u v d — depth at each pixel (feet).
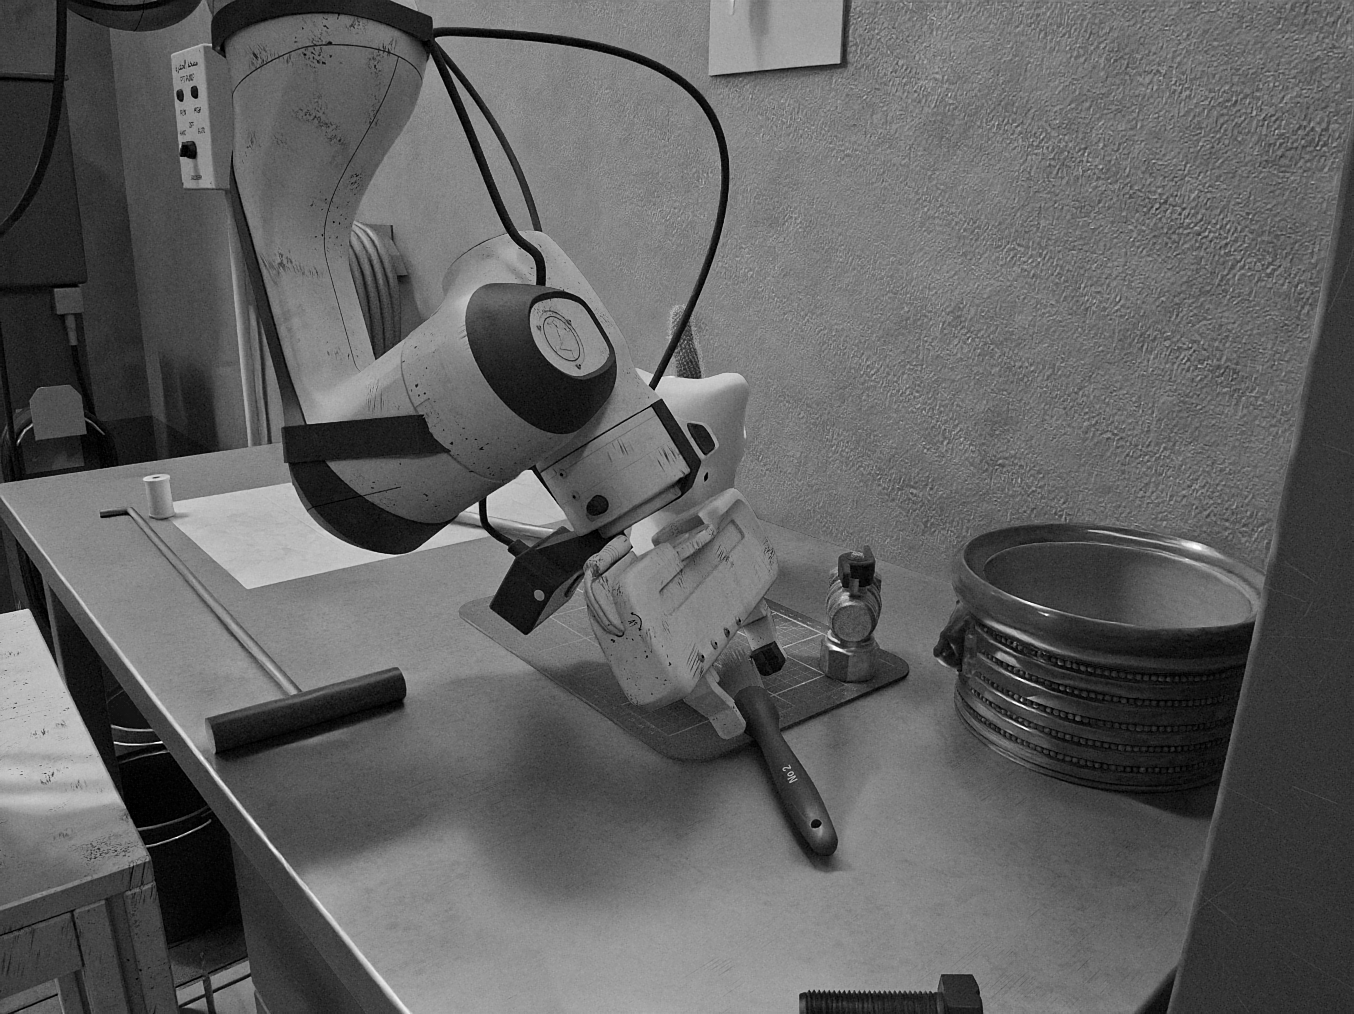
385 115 1.863
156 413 9.193
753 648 2.254
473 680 2.271
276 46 1.717
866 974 1.427
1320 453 0.837
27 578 7.093
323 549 3.064
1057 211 2.527
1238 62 2.151
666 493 1.994
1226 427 2.317
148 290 8.700
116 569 2.858
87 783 1.897
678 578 1.965
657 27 3.464
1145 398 2.448
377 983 1.391
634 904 1.562
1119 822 1.795
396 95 1.853
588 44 1.975
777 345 3.322
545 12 3.906
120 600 2.644
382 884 1.588
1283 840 0.916
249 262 1.872
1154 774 1.874
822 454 3.263
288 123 1.767
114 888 1.665
